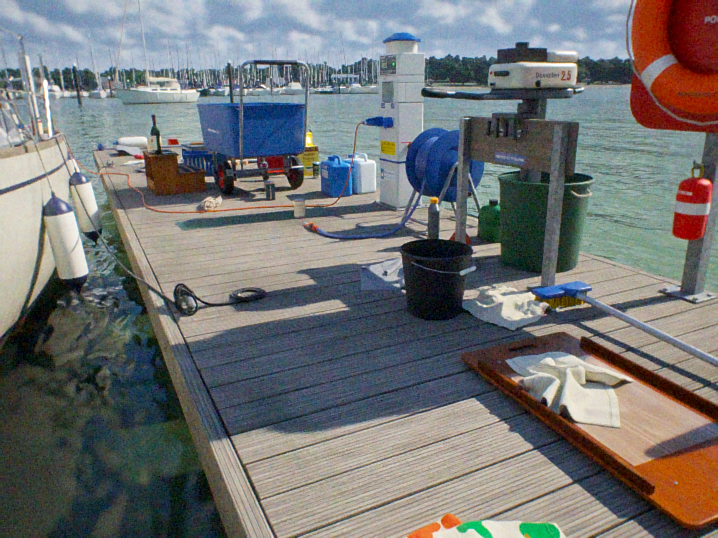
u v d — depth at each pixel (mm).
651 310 2058
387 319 2009
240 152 4096
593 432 1279
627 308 2079
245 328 1951
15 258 2619
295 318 2031
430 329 1922
